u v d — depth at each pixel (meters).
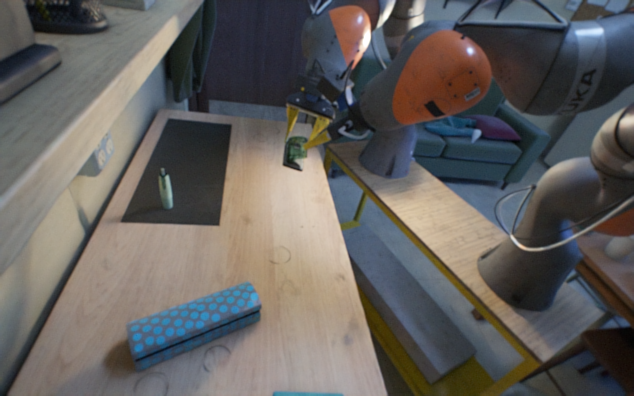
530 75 0.478
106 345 0.554
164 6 0.489
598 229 0.796
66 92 0.234
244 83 2.673
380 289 1.527
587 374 1.664
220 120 1.251
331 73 0.615
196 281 0.683
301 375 0.574
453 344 1.371
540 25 0.457
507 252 0.972
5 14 0.216
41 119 0.202
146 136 1.072
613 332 1.316
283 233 0.840
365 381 0.587
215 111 2.784
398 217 1.203
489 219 2.594
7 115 0.198
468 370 1.401
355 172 1.385
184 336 0.540
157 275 0.677
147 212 0.807
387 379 1.458
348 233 1.789
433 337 1.380
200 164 1.003
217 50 2.476
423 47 0.484
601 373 1.675
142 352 0.508
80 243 0.716
